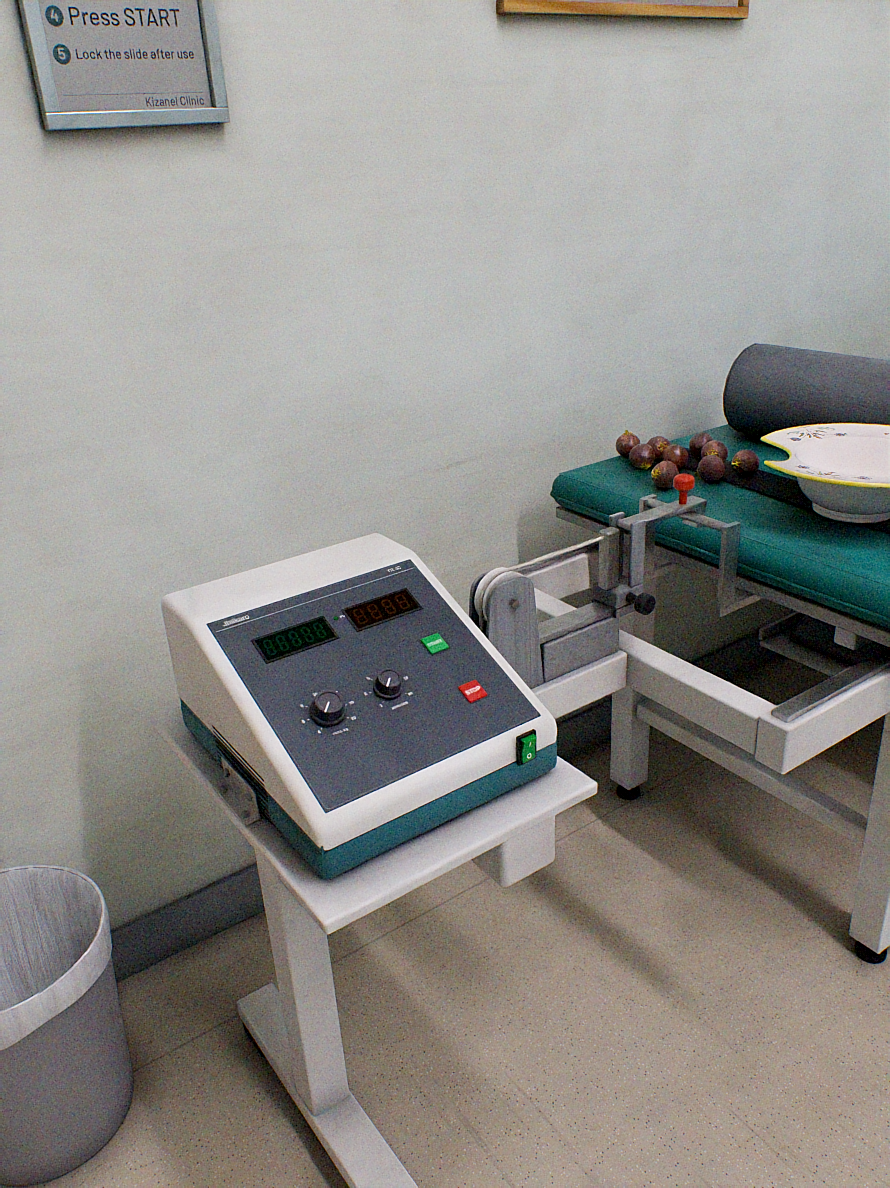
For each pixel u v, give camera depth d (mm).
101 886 1396
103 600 1257
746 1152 1163
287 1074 1225
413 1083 1272
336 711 879
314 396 1338
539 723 937
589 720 1906
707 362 1783
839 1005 1348
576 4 1356
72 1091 1139
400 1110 1238
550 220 1473
